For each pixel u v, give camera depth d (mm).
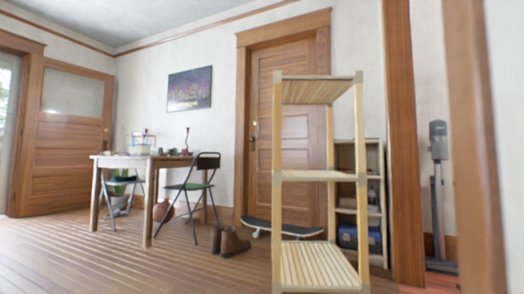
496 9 292
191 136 2655
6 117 2564
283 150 2224
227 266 1431
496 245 292
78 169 2883
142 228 2151
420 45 1703
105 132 3159
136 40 3272
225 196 2372
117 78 3426
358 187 1035
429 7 1697
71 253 1593
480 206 312
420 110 1670
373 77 1831
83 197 2916
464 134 354
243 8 2475
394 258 1273
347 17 1964
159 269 1385
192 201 2565
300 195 2111
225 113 2463
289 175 1150
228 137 2418
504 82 281
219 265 1443
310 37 2182
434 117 1628
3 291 1142
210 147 2515
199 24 2752
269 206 2225
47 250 1637
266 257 1564
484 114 308
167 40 2973
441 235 1442
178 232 2051
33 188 2538
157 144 2904
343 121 1907
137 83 3196
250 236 1967
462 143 362
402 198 1276
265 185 2279
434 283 1256
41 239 1846
